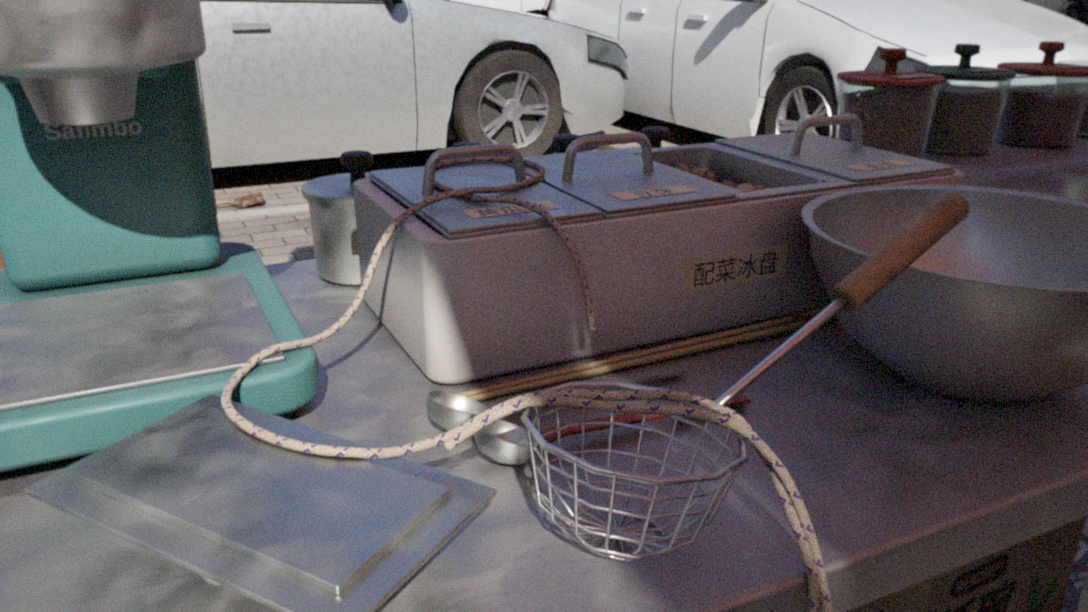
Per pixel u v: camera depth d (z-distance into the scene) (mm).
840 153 743
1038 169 902
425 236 526
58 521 417
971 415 522
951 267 645
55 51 415
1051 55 993
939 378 513
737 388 422
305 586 325
